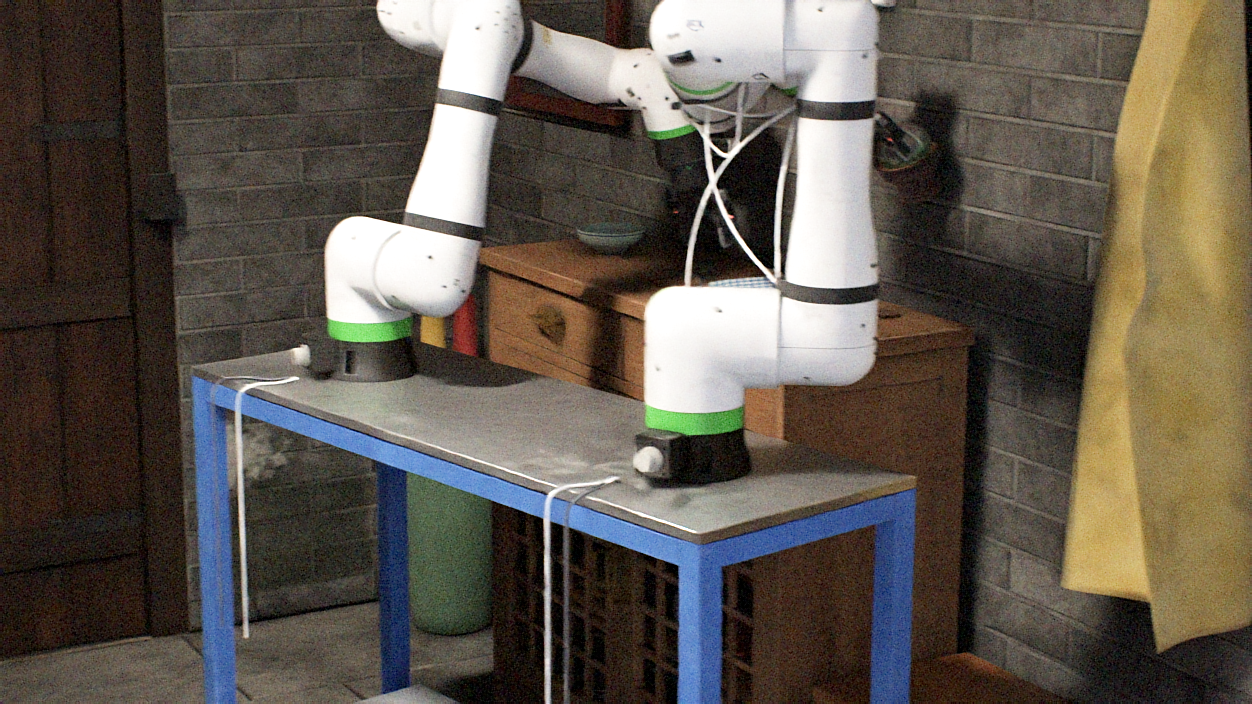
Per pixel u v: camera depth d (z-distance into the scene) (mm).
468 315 4767
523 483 3005
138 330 4671
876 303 2951
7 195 4490
